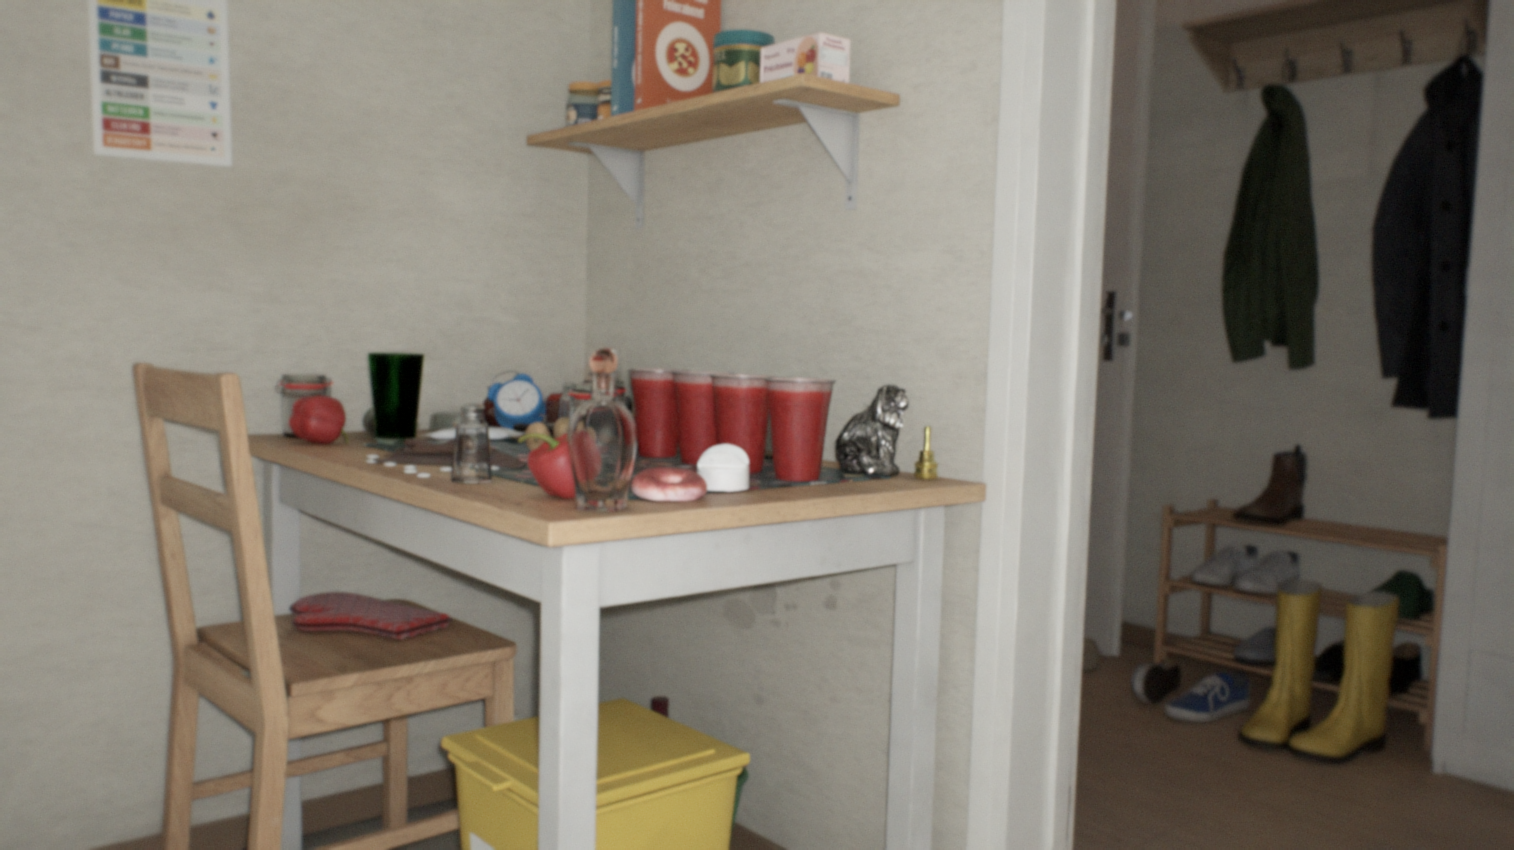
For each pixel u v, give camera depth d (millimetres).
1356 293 3233
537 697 2516
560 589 1288
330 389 2080
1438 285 2945
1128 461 3544
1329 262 3286
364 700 1720
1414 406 3049
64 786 1954
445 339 2317
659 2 2021
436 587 2348
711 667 2213
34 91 1848
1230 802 2483
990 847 1693
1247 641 3226
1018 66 1612
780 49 1798
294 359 2135
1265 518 3145
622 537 1281
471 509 1358
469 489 1456
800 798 2030
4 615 1879
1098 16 1635
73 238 1898
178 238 1996
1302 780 2622
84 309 1916
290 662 1742
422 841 2186
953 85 1719
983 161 1681
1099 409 3605
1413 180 3063
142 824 2036
